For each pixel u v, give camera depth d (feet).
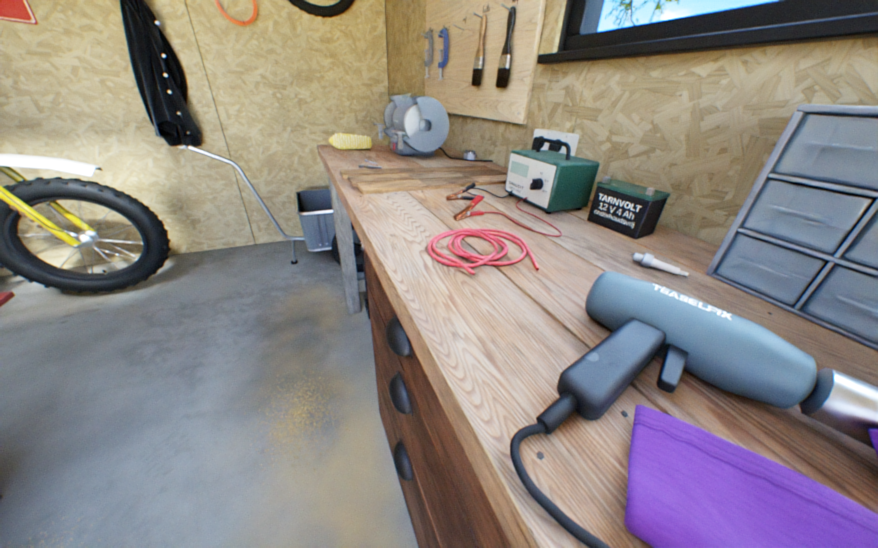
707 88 1.785
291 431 3.463
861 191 1.032
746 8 1.673
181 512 2.745
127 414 3.499
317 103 6.737
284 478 3.043
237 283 5.937
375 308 2.413
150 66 4.957
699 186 1.903
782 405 0.742
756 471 0.604
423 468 1.761
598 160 2.513
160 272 6.078
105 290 5.157
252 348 4.507
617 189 1.858
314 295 5.774
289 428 3.492
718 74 1.729
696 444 0.651
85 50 4.900
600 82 2.382
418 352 1.044
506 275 1.351
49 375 3.868
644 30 2.152
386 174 2.732
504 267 1.407
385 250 1.472
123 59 5.131
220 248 7.112
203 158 6.223
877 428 0.643
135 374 3.972
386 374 2.473
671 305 0.870
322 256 7.146
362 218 1.824
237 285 5.878
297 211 5.696
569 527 0.534
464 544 1.262
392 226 1.748
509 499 0.595
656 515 0.520
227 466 3.101
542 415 0.685
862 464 0.693
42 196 4.319
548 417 0.677
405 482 2.524
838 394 0.682
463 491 1.155
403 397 1.791
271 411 3.658
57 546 2.492
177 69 5.410
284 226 7.573
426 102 3.324
